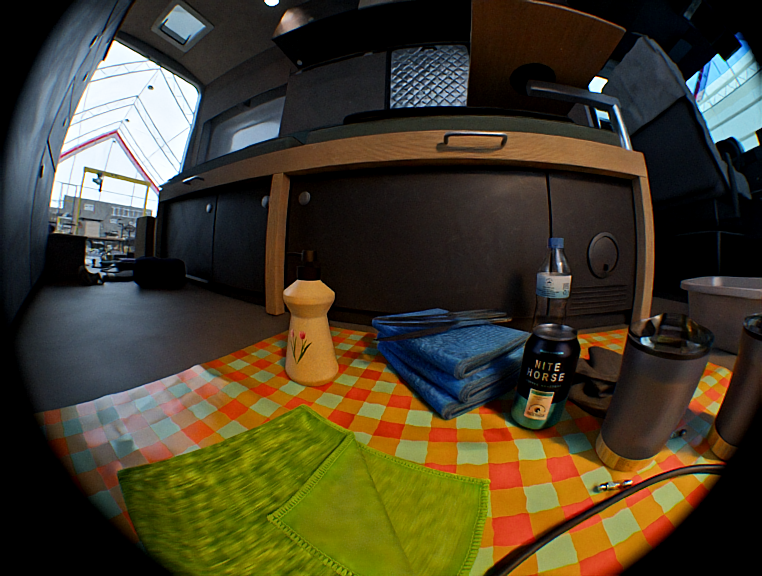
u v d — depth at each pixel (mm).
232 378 211
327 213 530
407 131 504
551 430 137
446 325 282
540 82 466
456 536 50
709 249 281
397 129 510
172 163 8304
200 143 1624
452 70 1045
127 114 5259
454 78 1045
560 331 173
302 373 232
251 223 589
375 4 779
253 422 149
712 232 265
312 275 262
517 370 228
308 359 237
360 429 172
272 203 526
